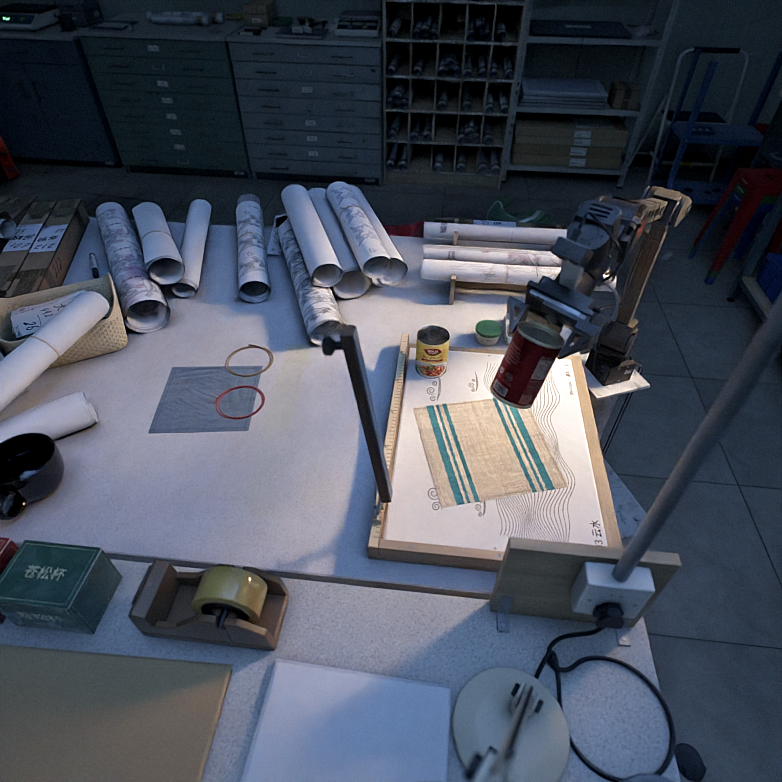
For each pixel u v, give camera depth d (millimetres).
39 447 1051
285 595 850
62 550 824
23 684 767
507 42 3218
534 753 699
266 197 3741
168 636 811
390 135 3679
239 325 1429
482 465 1079
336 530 984
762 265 2894
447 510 1003
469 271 1460
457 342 1384
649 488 1983
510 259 1515
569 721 747
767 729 1425
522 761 692
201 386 1256
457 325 1437
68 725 731
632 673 793
